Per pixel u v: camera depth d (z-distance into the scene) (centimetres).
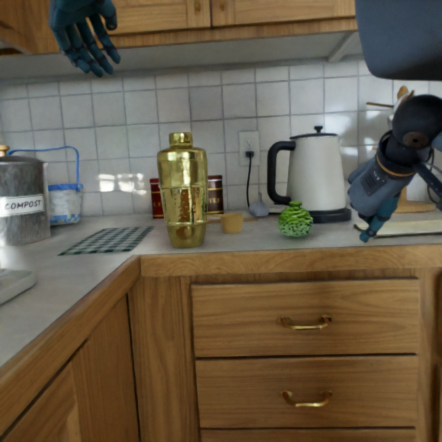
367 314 66.9
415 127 41.1
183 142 67.9
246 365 69.6
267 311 67.9
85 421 46.3
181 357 72.4
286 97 120.4
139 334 72.2
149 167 126.2
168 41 91.8
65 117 125.3
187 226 68.3
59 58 104.8
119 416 64.3
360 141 121.1
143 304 71.3
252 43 100.6
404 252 62.9
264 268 64.7
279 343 68.6
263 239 74.5
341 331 67.6
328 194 89.0
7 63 106.9
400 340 67.2
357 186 56.2
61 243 81.6
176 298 70.7
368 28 34.4
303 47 106.5
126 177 127.1
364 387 68.9
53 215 104.2
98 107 124.2
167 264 65.6
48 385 38.5
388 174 49.3
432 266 63.1
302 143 90.2
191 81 121.3
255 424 71.3
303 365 69.0
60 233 95.5
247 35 90.6
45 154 127.5
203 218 69.8
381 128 120.1
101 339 57.9
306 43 103.1
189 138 68.5
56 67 113.5
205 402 71.2
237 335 68.9
